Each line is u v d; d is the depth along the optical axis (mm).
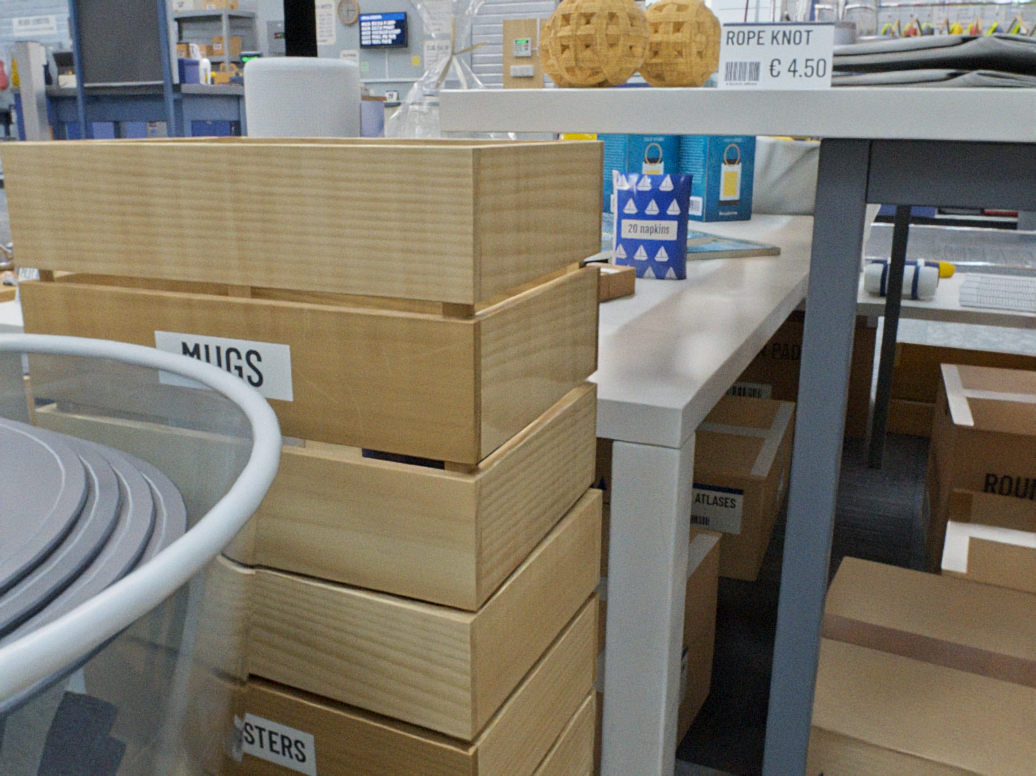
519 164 469
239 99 4845
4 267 2158
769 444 1629
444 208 430
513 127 620
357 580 504
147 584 243
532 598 554
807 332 605
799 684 668
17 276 2111
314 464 496
